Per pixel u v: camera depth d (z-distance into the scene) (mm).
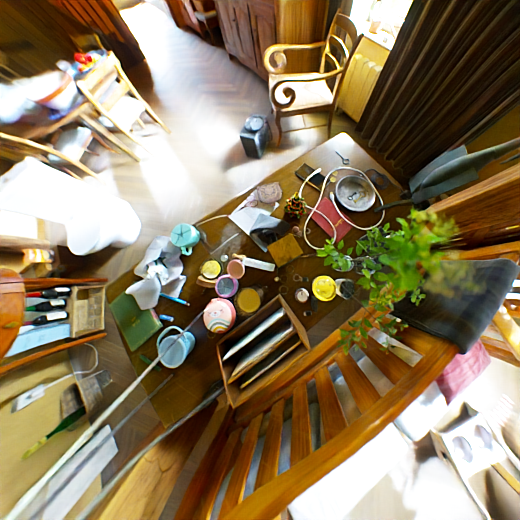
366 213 642
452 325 419
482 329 378
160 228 1446
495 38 539
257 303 449
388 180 685
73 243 972
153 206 1515
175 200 1528
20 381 832
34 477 749
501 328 613
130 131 1842
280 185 686
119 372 1087
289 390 752
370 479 594
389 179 683
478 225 658
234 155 1666
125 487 345
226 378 395
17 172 698
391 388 454
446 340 419
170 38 2637
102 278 1267
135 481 361
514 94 597
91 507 142
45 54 1616
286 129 1758
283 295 559
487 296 413
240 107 1884
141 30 2962
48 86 871
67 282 976
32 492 131
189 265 595
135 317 524
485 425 808
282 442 511
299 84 1366
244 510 305
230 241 619
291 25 1185
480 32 576
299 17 1154
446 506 800
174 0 2353
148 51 2521
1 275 665
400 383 407
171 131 1803
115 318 522
